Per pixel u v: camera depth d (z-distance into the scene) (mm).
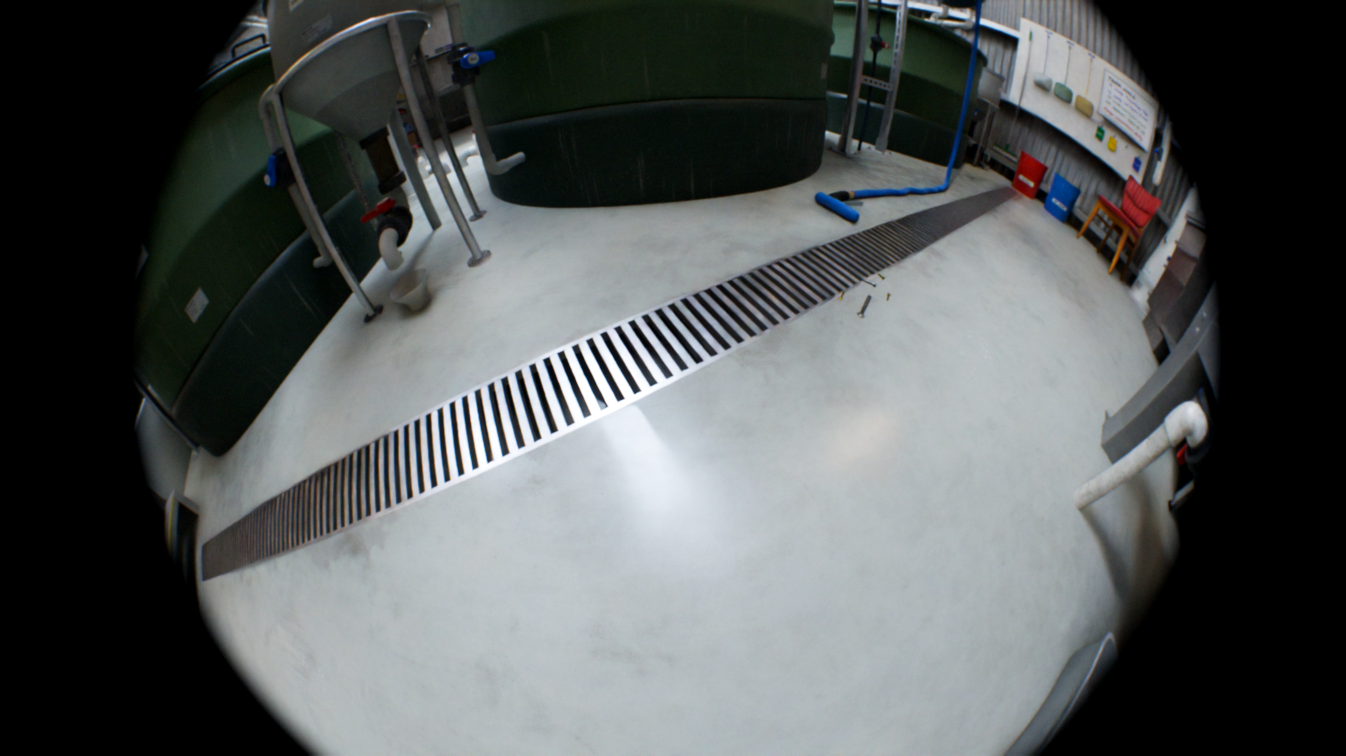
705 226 716
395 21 218
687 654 221
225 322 244
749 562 282
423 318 563
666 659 218
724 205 793
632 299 553
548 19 429
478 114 549
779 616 240
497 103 649
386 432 384
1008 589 181
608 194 791
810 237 680
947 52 825
